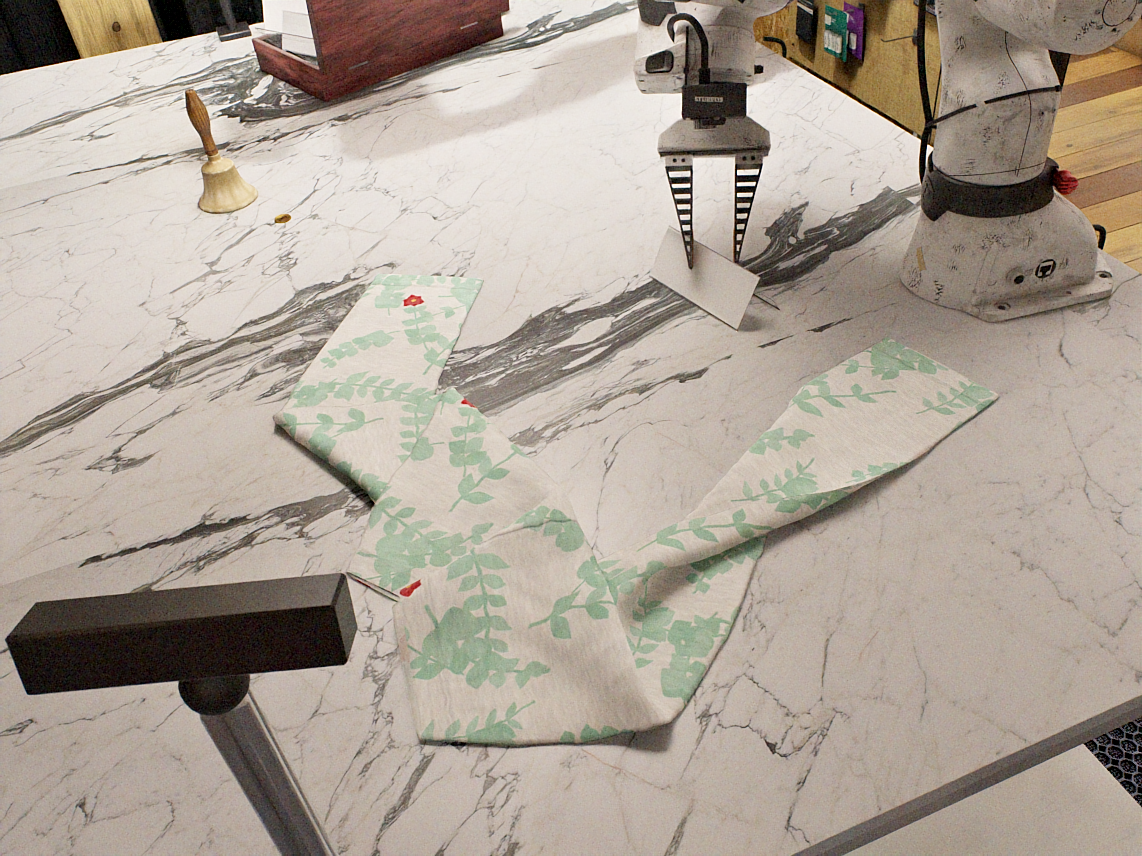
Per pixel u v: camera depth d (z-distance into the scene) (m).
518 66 1.711
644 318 1.118
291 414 1.003
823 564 0.831
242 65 1.815
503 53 1.762
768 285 1.150
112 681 0.383
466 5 1.712
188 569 0.881
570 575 0.815
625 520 0.886
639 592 0.799
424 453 0.961
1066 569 0.808
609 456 0.951
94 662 0.379
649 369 1.048
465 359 1.085
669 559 0.812
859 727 0.715
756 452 0.915
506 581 0.824
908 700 0.729
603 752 0.716
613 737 0.724
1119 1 0.816
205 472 0.977
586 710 0.732
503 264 1.228
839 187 1.310
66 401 1.082
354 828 0.686
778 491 0.888
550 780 0.702
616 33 1.795
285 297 1.208
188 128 1.617
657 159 1.410
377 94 1.665
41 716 0.775
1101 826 1.293
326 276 1.238
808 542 0.851
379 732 0.742
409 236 1.297
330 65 1.600
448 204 1.355
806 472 0.906
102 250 1.331
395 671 0.782
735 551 0.844
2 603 0.867
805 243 1.212
